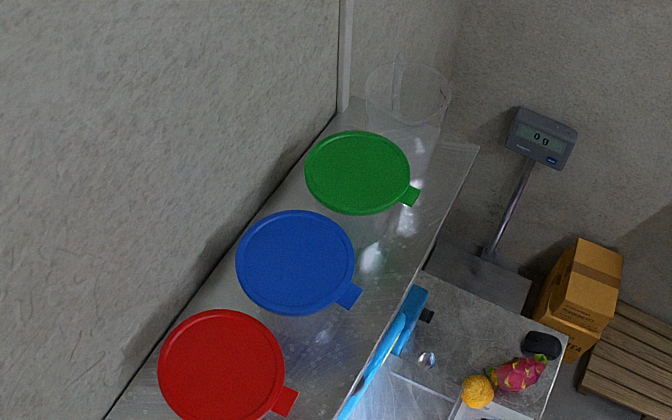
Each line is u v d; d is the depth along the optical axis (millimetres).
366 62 916
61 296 417
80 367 478
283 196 765
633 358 1877
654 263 1822
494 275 2127
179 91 474
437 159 821
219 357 504
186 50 456
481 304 1186
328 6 684
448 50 1517
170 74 450
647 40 1250
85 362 484
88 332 475
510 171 1900
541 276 2220
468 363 1096
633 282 1959
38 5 279
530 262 2213
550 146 1608
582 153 1665
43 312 399
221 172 615
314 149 676
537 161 1685
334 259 581
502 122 1756
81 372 482
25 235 351
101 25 344
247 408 473
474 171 1996
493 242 2133
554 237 2026
